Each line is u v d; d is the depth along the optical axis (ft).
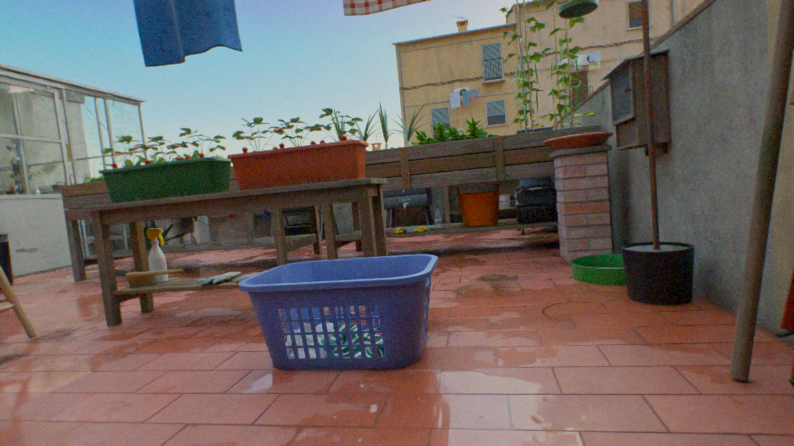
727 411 2.736
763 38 3.845
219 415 3.307
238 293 7.887
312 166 5.709
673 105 5.675
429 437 2.757
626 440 2.538
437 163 9.315
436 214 17.489
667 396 2.981
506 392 3.246
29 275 13.855
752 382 3.064
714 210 4.877
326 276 4.977
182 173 6.075
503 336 4.433
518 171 9.008
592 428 2.688
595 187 7.565
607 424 2.716
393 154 9.481
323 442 2.809
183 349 4.971
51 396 3.971
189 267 12.164
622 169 7.902
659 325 4.336
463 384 3.443
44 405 3.788
